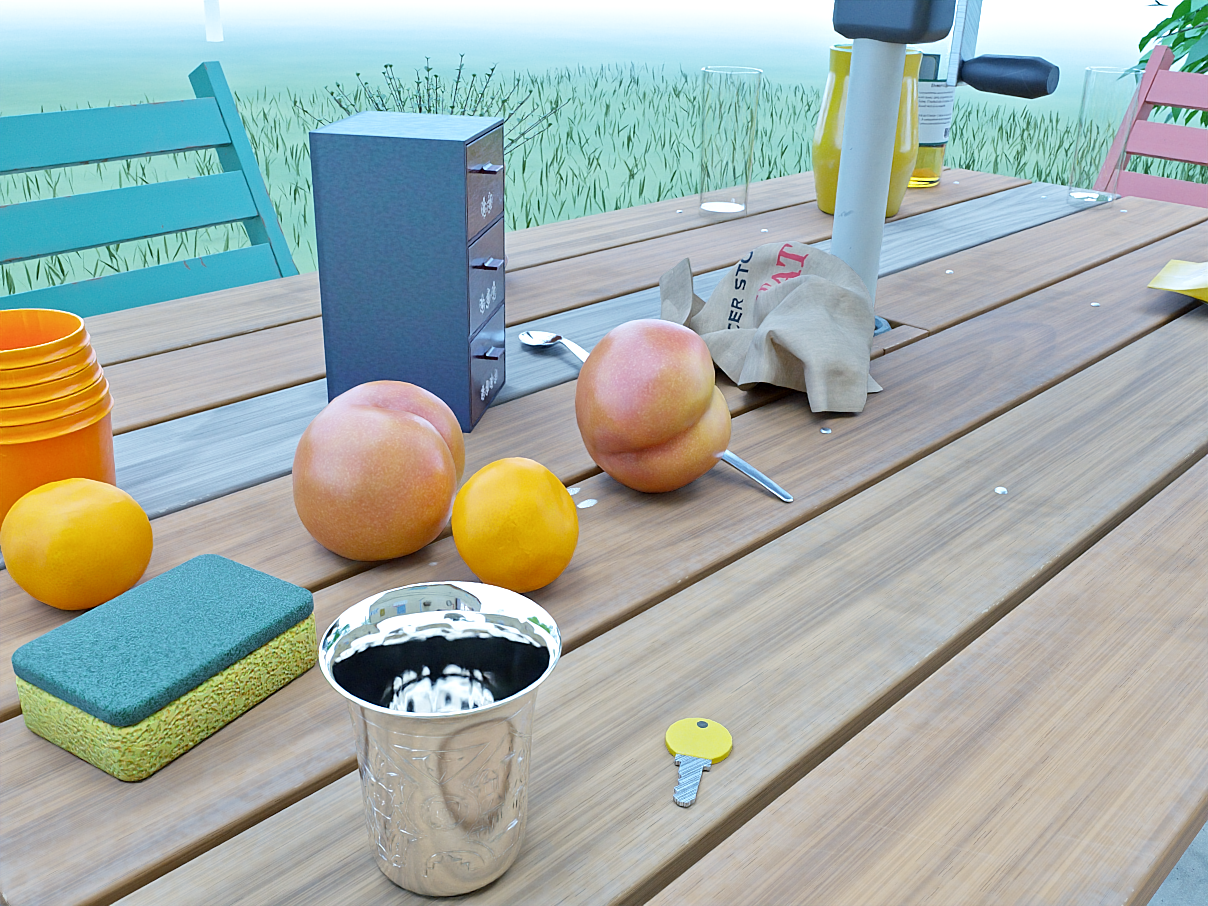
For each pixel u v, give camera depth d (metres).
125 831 0.385
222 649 0.426
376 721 0.328
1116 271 1.083
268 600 0.458
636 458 0.597
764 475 0.636
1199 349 0.877
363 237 0.657
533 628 0.365
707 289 0.993
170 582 0.468
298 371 0.784
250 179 1.214
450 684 0.386
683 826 0.393
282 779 0.410
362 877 0.368
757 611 0.520
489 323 0.716
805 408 0.747
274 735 0.432
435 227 0.647
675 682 0.469
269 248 1.217
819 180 1.265
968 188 1.429
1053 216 1.297
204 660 0.420
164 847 0.379
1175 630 0.515
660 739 0.435
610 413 0.580
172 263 1.138
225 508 0.598
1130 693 0.471
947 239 1.183
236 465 0.647
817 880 0.373
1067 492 0.641
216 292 0.947
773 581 0.544
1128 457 0.688
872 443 0.698
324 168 0.645
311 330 0.864
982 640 0.504
